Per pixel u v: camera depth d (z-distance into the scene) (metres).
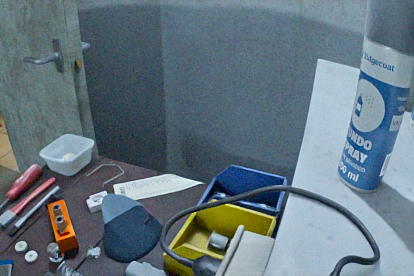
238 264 0.270
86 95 0.764
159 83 0.964
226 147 0.989
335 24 0.628
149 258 0.468
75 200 0.579
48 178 0.639
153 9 0.822
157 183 0.613
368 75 0.231
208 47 0.825
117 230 0.463
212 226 0.496
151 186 0.606
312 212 0.269
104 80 1.050
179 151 1.083
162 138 1.084
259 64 0.789
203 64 0.863
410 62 0.199
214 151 1.018
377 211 0.263
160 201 0.572
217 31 0.785
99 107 1.132
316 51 0.694
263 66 0.787
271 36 0.728
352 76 0.602
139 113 1.066
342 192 0.289
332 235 0.245
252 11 0.710
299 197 0.286
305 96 0.778
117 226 0.465
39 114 0.983
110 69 1.012
